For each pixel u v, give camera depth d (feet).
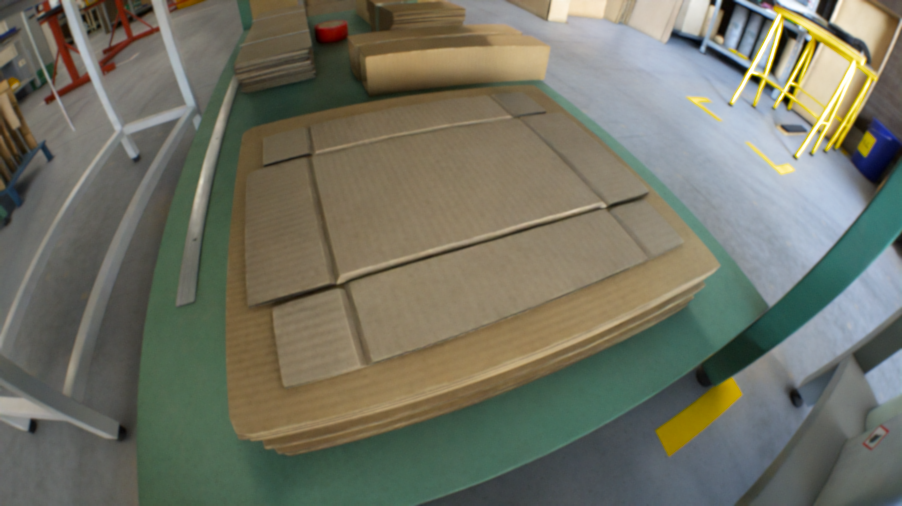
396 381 0.790
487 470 0.868
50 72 7.805
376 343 0.833
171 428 0.877
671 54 6.055
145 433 0.849
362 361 0.810
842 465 0.611
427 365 0.817
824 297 0.812
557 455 1.386
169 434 0.863
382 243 1.039
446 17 2.769
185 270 1.279
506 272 0.976
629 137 3.193
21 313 1.274
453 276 0.965
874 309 1.749
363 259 0.999
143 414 0.889
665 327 1.153
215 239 1.406
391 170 1.268
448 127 1.492
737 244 2.259
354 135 1.430
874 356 0.828
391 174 1.252
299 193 1.185
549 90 2.434
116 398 1.415
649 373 1.039
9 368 0.677
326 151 1.364
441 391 0.833
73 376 1.057
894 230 0.491
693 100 4.226
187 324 1.129
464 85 2.409
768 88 6.123
